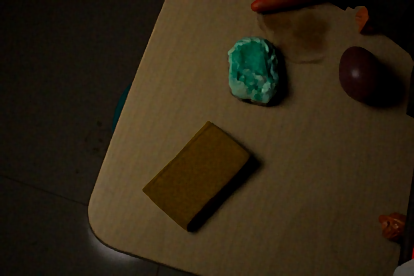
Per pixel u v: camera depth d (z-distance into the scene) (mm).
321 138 575
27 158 1318
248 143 571
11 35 1467
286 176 557
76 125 1357
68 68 1425
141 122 579
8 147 1328
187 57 613
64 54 1443
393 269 516
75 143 1337
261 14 640
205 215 539
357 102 594
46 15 1495
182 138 572
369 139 575
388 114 588
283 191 550
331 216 540
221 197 547
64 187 1289
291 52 619
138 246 524
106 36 1468
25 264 1207
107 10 1504
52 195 1280
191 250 524
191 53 615
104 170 556
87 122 1361
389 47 625
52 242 1232
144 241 526
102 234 528
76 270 1206
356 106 592
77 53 1444
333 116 586
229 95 594
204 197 530
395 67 614
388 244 527
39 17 1493
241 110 587
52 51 1446
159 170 557
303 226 535
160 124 579
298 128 580
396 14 347
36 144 1334
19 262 1208
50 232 1242
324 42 625
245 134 576
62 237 1238
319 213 541
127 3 1514
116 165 559
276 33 628
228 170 538
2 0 1518
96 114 1371
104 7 1508
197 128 577
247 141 572
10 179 1293
